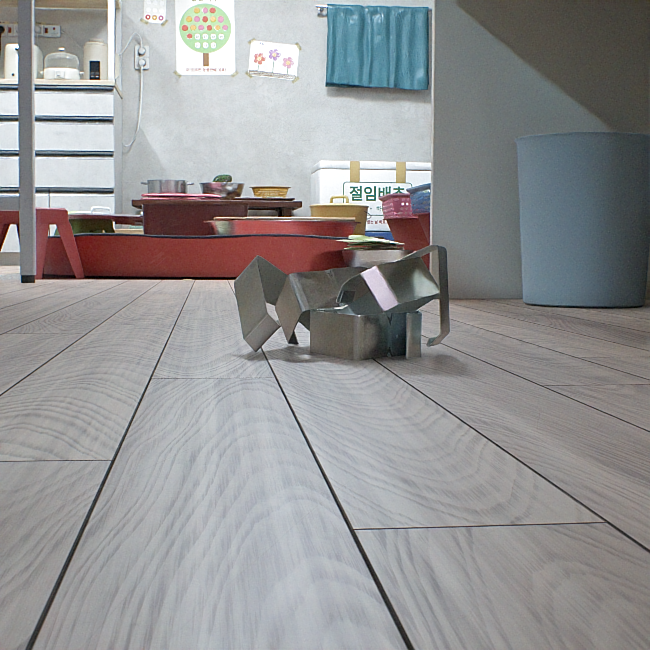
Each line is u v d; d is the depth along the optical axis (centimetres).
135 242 295.6
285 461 45.9
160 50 524.4
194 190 531.9
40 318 134.3
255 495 39.5
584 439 51.5
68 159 478.4
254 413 59.0
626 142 161.0
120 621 26.1
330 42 525.8
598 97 190.9
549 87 189.8
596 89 190.8
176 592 28.3
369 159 540.3
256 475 43.0
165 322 128.6
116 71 508.3
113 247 297.8
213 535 34.0
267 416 58.0
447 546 32.9
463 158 189.1
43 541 33.1
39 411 59.1
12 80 472.6
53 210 291.8
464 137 188.8
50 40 514.7
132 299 183.1
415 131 541.7
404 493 40.0
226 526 35.1
